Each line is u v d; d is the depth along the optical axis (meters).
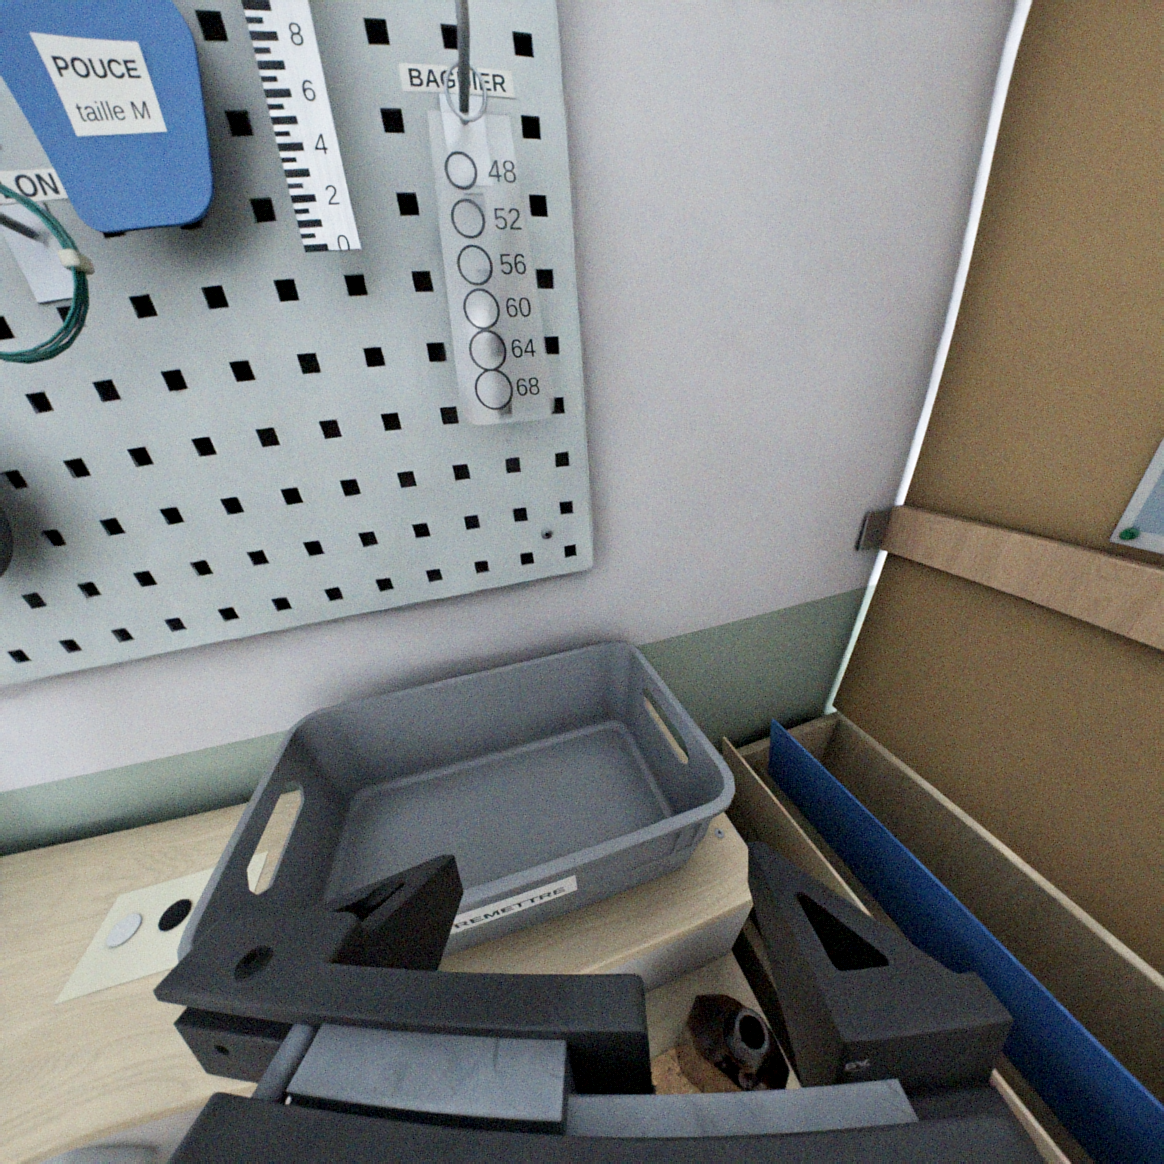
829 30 0.198
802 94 0.213
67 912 0.229
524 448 0.251
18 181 0.129
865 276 0.283
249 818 0.202
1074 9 0.197
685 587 0.378
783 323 0.283
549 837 0.271
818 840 0.433
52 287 0.147
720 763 0.214
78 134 0.114
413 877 0.091
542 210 0.210
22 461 0.172
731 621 0.421
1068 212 0.228
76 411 0.171
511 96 0.167
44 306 0.150
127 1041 0.170
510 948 0.212
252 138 0.148
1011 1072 0.239
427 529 0.278
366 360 0.220
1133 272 0.207
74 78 0.108
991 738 0.361
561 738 0.356
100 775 0.284
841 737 0.557
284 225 0.166
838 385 0.323
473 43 0.153
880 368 0.328
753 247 0.251
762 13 0.187
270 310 0.180
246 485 0.213
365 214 0.174
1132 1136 0.174
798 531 0.389
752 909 0.332
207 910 0.159
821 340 0.299
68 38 0.104
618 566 0.343
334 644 0.296
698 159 0.218
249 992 0.051
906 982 0.059
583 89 0.187
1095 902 0.283
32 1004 0.182
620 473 0.302
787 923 0.074
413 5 0.141
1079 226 0.225
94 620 0.217
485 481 0.254
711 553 0.368
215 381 0.186
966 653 0.374
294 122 0.129
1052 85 0.214
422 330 0.205
